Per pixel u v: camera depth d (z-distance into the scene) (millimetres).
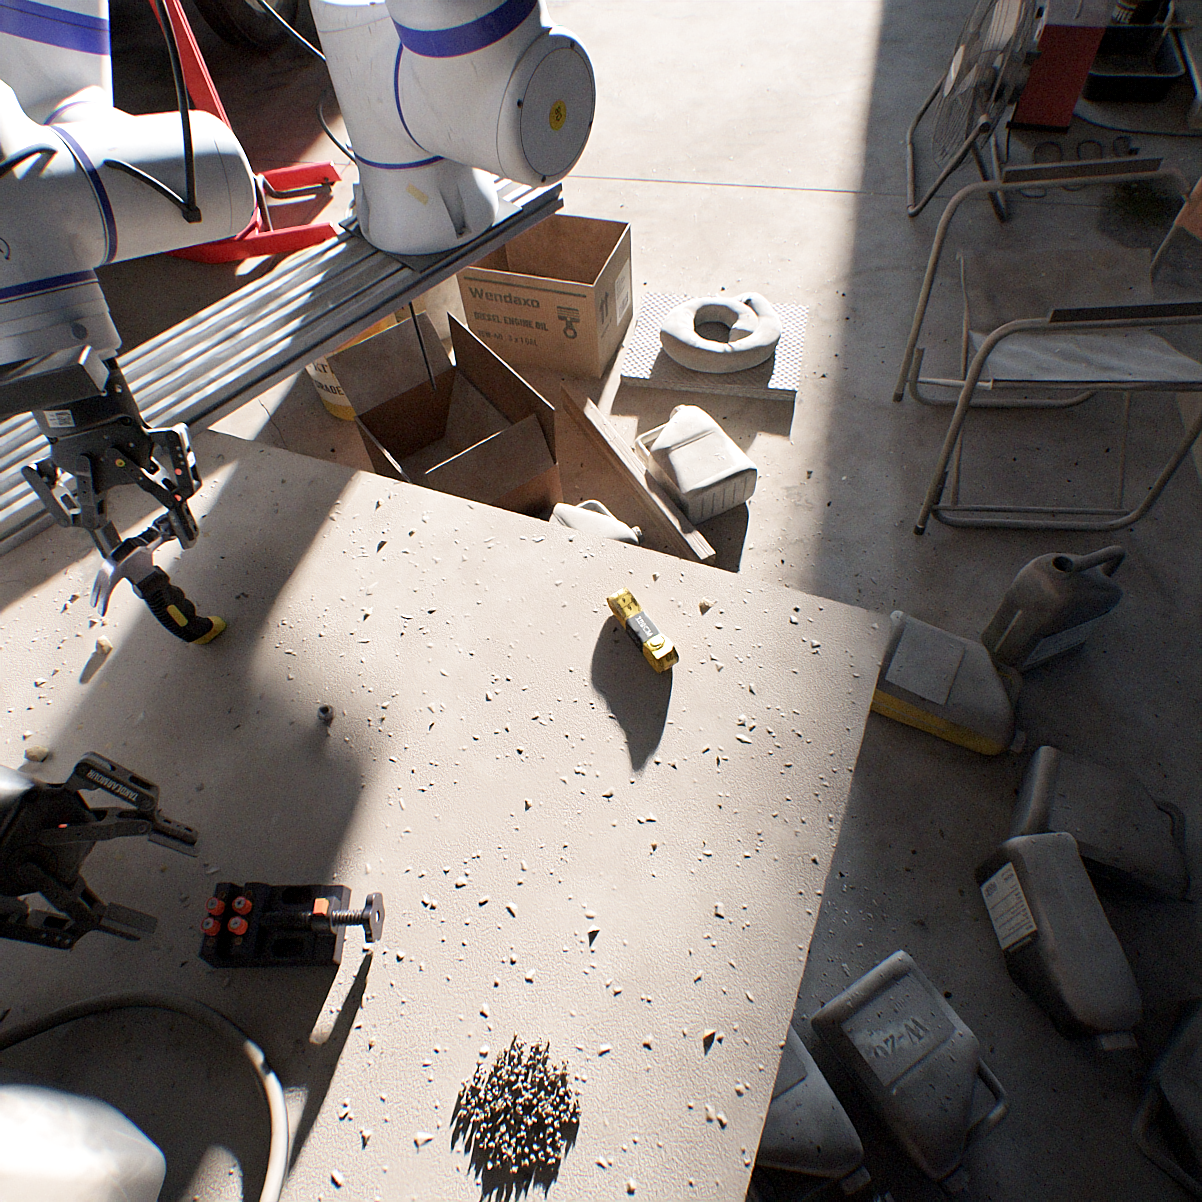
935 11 3514
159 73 3807
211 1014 613
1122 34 3101
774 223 2707
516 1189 550
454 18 791
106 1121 483
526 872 673
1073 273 1765
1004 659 1685
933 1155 1170
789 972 614
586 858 676
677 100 3248
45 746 778
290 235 2767
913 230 2623
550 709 758
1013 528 1909
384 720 765
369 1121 580
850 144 2953
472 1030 609
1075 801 1436
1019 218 2613
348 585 860
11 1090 461
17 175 582
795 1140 1192
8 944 673
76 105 674
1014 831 1476
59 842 565
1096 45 2636
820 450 2109
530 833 692
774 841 671
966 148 2417
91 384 578
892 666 1610
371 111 982
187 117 624
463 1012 616
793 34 3501
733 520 2000
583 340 2243
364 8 903
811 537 1951
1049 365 1608
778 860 662
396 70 920
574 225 2307
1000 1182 1225
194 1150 579
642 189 2892
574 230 2320
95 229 630
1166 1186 1206
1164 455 2006
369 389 2026
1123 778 1453
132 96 3687
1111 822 1410
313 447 2271
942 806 1558
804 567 1903
